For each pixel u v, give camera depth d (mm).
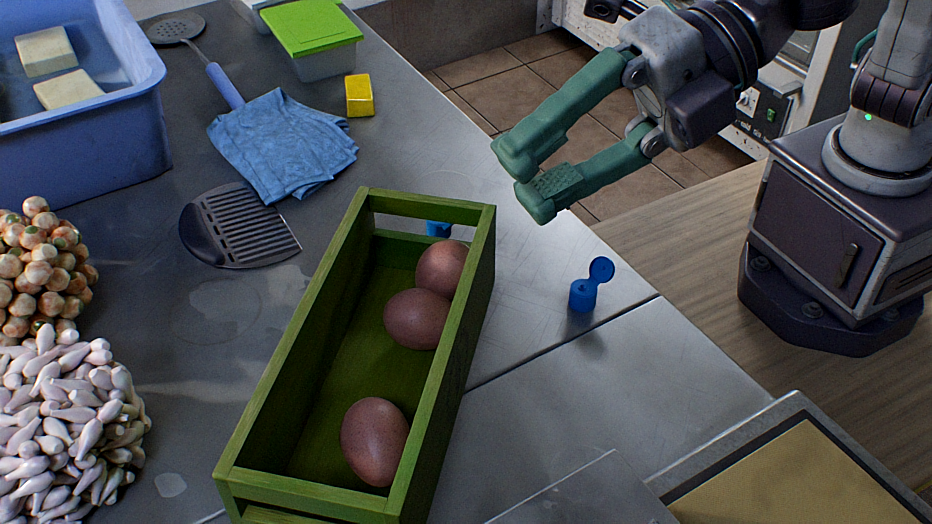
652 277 1137
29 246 776
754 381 771
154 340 817
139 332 825
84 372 683
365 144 1054
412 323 754
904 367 1018
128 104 919
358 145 1053
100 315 843
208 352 805
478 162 1023
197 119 1100
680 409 749
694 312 1089
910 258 934
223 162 1030
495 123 2622
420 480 615
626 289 860
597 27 2737
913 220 893
